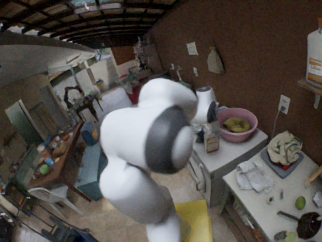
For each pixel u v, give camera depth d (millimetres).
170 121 173
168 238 266
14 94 1987
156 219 248
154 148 161
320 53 184
